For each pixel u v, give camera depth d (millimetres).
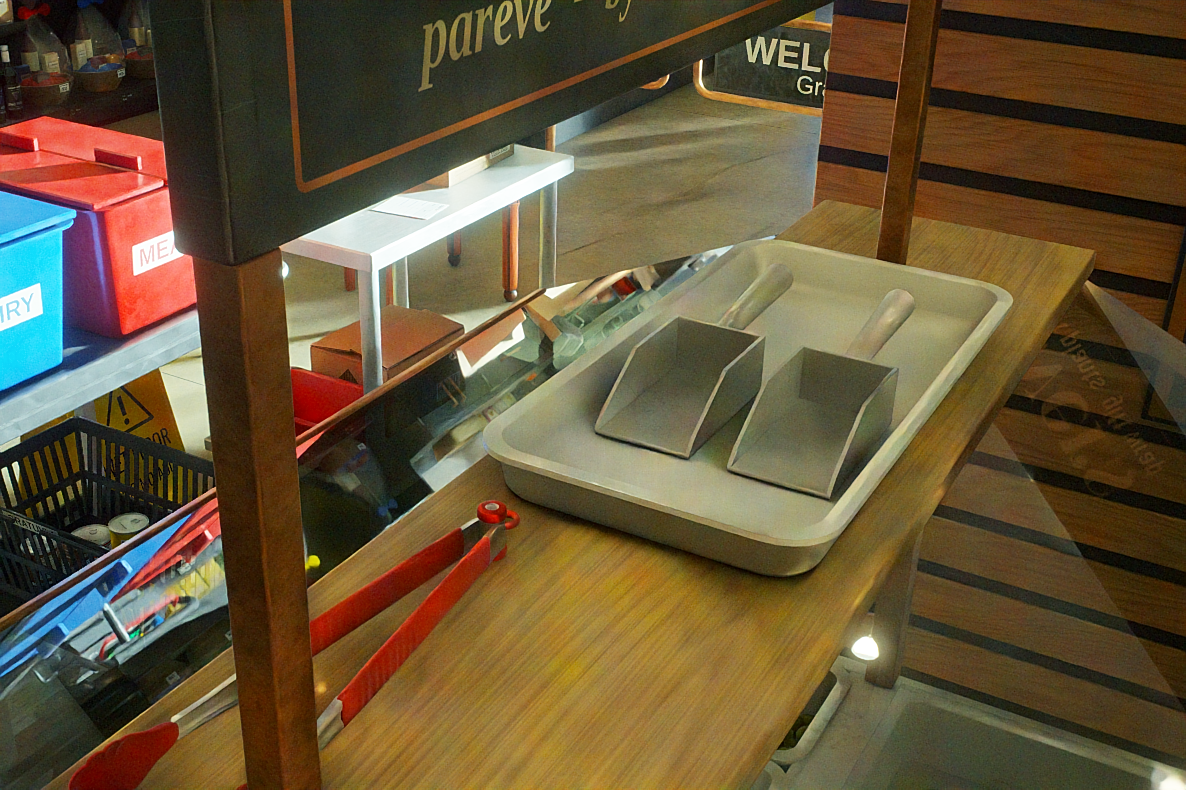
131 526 2711
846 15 2305
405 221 2882
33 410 2084
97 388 2185
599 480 754
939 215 2349
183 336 2328
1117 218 2209
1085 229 2240
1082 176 2210
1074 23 2129
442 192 3058
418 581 707
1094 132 2176
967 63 2230
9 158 2353
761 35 4288
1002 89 2219
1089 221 2232
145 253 2300
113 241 2228
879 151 2357
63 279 2305
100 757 561
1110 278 2259
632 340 933
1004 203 2287
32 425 2087
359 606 672
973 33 2209
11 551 2597
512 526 747
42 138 2462
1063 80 2169
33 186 2226
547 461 771
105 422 3080
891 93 2318
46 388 2094
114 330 2310
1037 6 2146
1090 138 2182
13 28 5696
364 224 2859
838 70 2338
